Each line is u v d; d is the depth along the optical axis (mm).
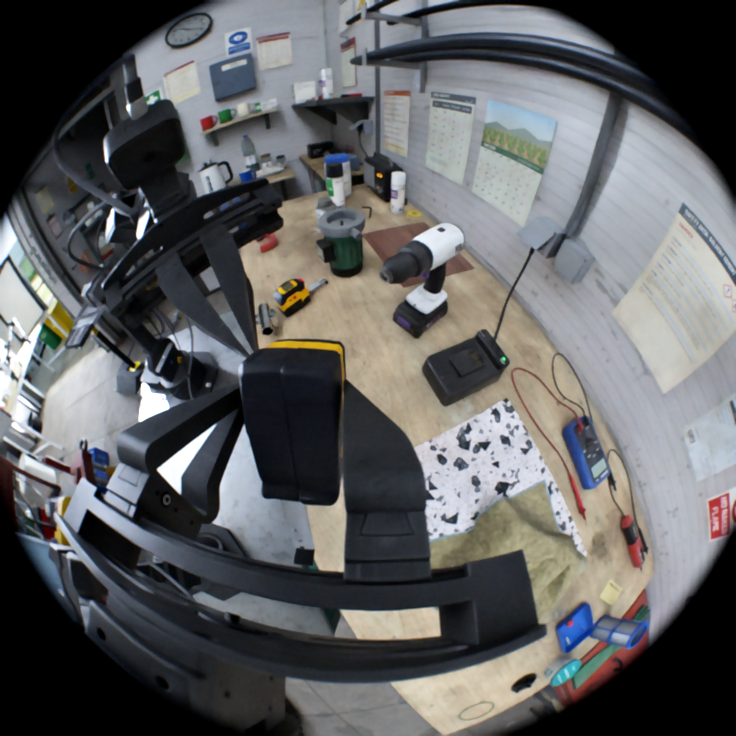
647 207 183
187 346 700
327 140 1320
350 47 533
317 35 544
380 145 888
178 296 115
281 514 467
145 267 124
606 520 311
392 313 591
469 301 614
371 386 496
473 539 328
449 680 170
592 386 458
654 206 167
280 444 107
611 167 208
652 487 276
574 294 439
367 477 54
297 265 695
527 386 489
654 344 268
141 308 132
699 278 129
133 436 56
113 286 106
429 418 461
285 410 101
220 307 1854
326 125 1213
